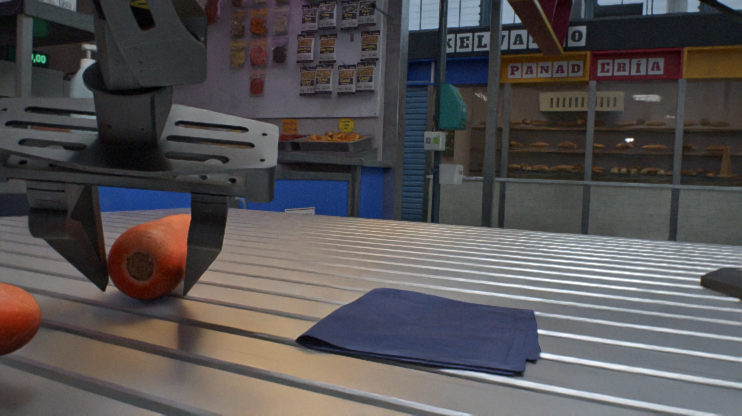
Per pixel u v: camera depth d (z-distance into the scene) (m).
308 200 2.162
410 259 0.590
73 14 1.429
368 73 2.741
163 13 0.234
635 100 8.622
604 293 0.444
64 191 0.290
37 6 1.339
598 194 6.870
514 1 4.949
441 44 2.884
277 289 0.414
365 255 0.607
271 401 0.211
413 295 0.375
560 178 7.374
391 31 2.783
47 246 0.584
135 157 0.279
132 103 0.270
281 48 2.975
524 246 0.745
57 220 0.294
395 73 2.782
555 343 0.302
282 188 1.997
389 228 0.927
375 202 2.755
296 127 2.972
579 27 6.847
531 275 0.518
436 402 0.217
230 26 3.167
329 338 0.278
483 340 0.287
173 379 0.229
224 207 0.305
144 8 0.252
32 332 0.197
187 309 0.344
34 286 0.388
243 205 1.738
